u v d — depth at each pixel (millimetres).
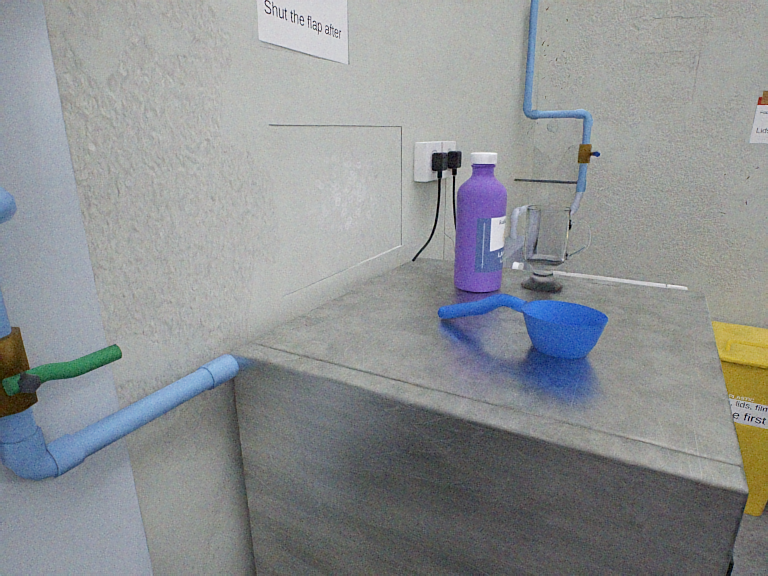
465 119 1311
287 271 752
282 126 697
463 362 590
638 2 1725
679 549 413
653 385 533
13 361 389
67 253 448
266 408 619
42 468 426
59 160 431
